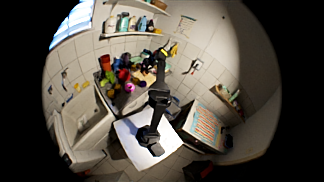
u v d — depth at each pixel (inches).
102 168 13.97
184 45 30.24
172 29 28.05
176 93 50.72
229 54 19.13
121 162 24.73
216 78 29.16
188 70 36.79
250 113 18.84
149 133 14.53
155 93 11.56
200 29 20.96
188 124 29.42
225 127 33.21
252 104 17.00
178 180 21.88
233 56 18.13
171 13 21.69
